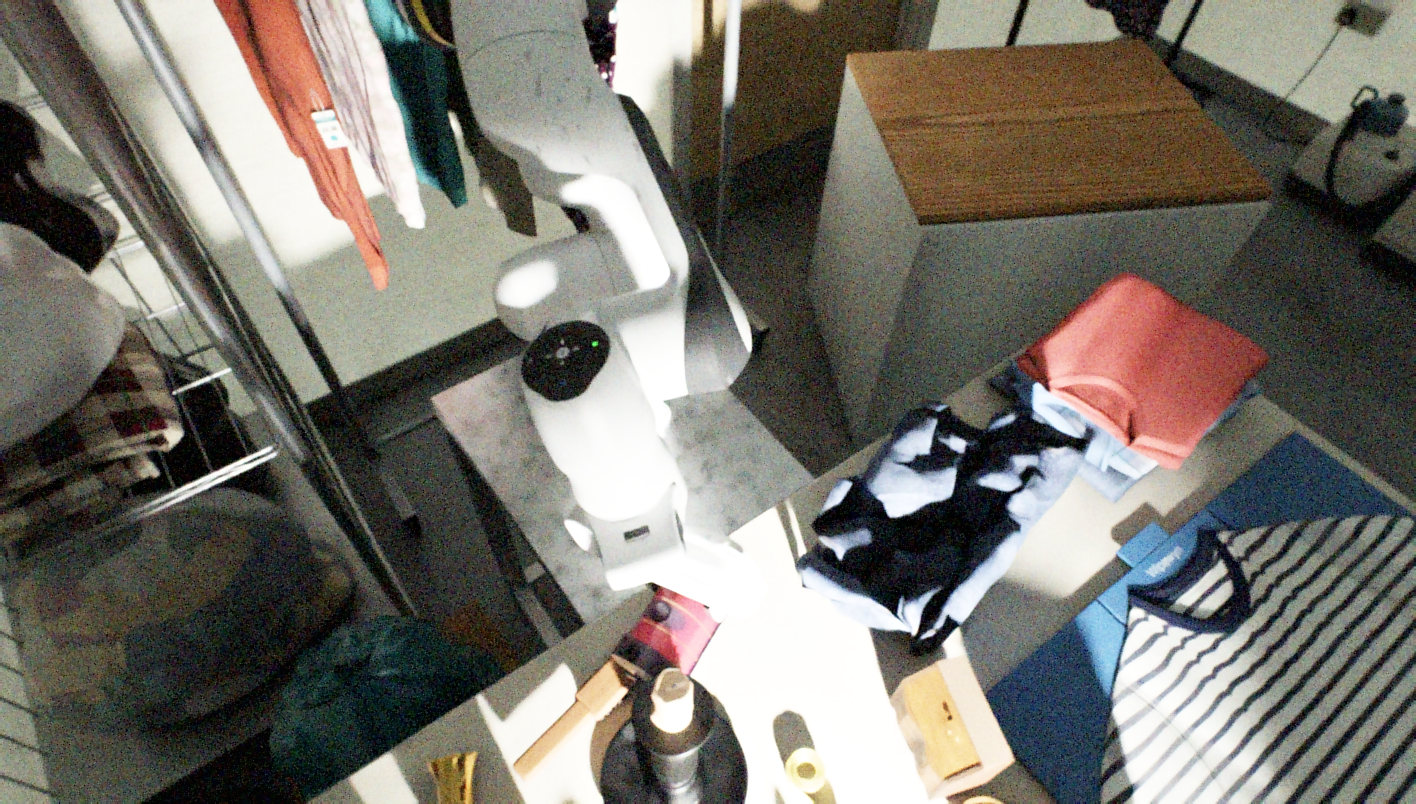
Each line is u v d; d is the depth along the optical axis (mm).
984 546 965
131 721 1423
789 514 1090
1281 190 2956
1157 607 1006
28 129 1163
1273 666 965
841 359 2264
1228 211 1675
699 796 871
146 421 1084
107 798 1493
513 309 903
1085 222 1644
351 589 1705
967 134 1763
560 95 642
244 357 998
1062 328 1182
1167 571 1042
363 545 1376
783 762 899
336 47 1239
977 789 887
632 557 626
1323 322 2553
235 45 1492
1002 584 1036
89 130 738
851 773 894
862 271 2000
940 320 1828
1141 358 1161
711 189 2652
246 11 1129
